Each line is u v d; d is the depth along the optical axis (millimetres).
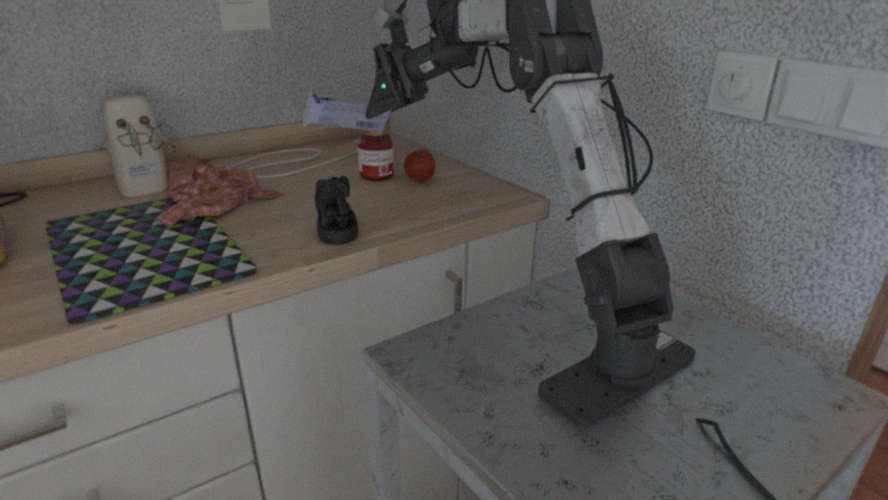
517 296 779
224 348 807
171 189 998
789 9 658
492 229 1001
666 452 526
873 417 571
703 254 835
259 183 1113
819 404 588
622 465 511
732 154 761
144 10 1081
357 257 850
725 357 661
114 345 681
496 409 576
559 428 553
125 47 1085
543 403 585
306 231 912
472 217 977
